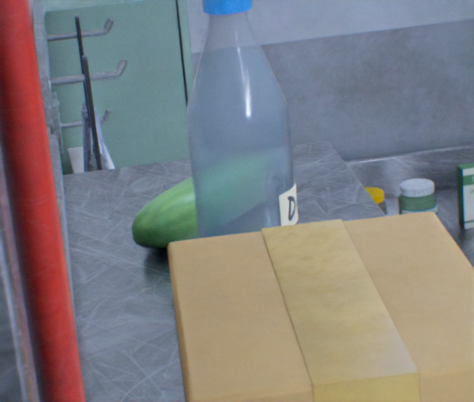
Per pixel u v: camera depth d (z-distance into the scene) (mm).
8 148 428
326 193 1122
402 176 3136
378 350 616
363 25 3032
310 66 3043
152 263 1009
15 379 402
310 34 3020
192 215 1028
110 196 1164
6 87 421
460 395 599
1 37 415
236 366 615
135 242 1022
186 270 729
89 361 859
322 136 3103
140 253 1030
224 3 846
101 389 821
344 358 612
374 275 700
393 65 3073
